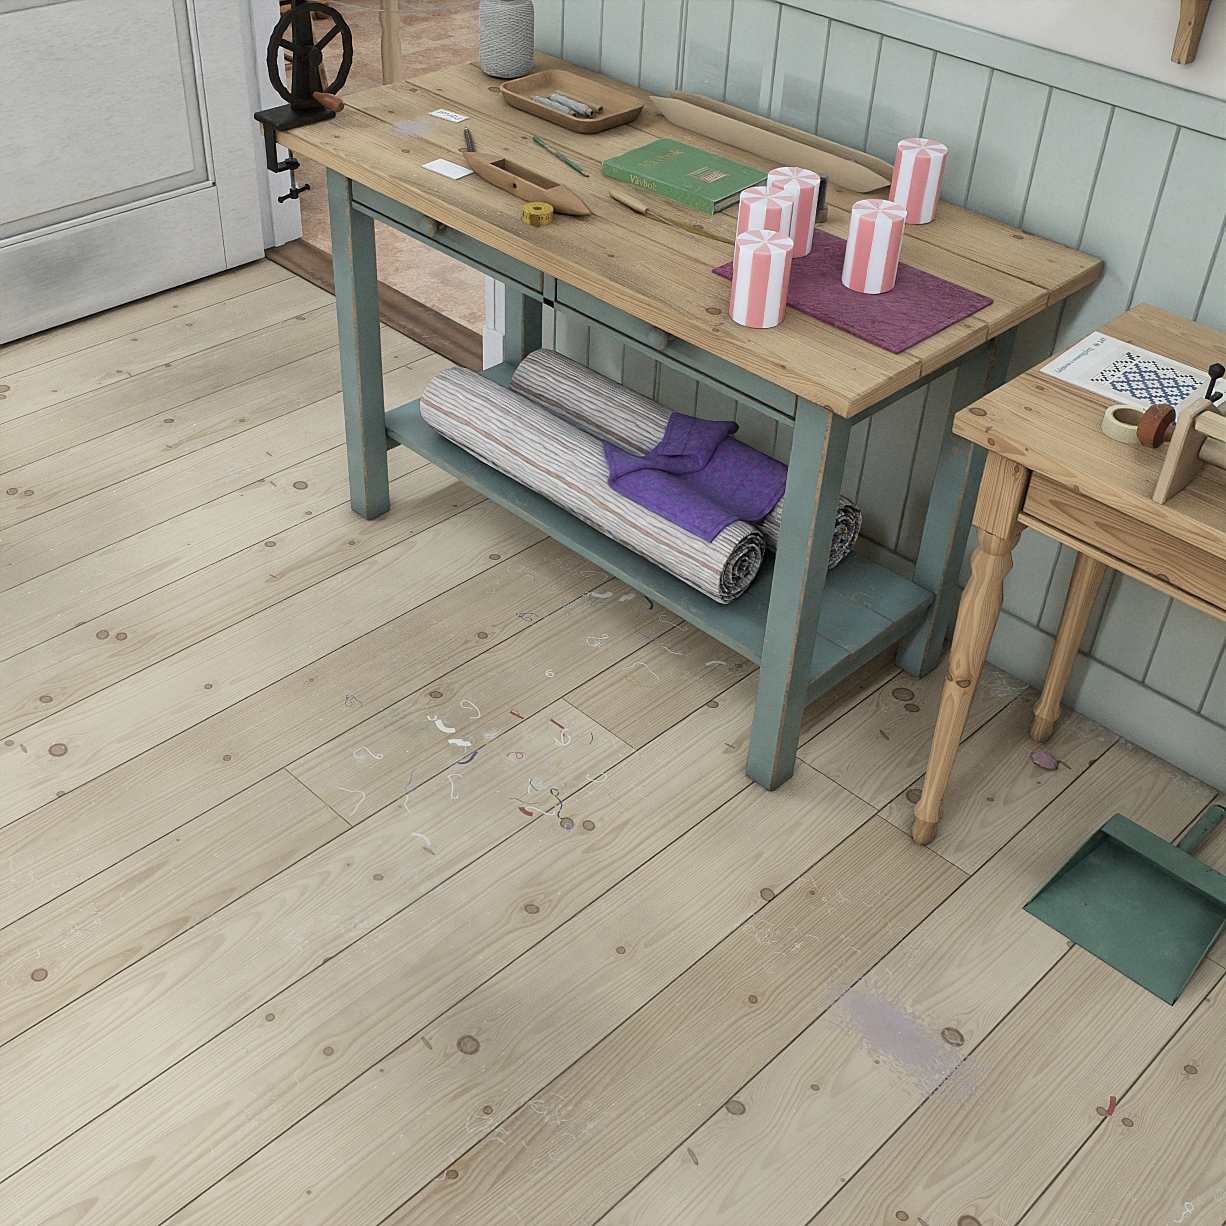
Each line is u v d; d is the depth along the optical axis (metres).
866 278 1.928
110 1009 1.905
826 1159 1.781
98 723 2.322
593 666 2.482
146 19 3.129
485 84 2.523
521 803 2.225
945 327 1.880
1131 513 1.644
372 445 2.698
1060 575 2.362
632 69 2.553
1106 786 2.309
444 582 2.646
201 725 2.328
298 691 2.401
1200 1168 1.793
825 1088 1.859
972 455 2.221
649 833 2.188
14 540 2.689
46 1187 1.709
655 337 1.983
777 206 1.900
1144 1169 1.789
